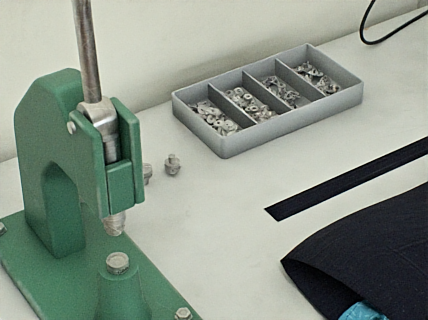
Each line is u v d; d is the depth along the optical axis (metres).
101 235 0.984
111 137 0.772
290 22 1.271
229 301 0.930
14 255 0.963
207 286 0.946
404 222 0.942
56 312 0.902
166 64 1.192
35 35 1.069
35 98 0.835
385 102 1.186
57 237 0.944
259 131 1.107
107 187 0.780
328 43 1.295
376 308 0.840
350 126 1.148
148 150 1.117
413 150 1.109
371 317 0.858
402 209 0.975
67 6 1.072
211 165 1.094
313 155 1.106
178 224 1.017
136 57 1.161
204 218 1.024
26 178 0.942
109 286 0.851
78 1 0.719
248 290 0.941
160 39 1.167
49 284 0.931
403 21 1.338
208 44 1.213
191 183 1.069
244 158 1.103
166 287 0.925
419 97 1.194
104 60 1.137
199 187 1.064
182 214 1.029
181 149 1.118
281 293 0.937
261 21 1.242
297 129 1.143
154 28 1.154
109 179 0.774
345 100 1.163
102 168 0.764
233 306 0.925
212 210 1.034
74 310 0.904
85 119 0.761
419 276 0.863
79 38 0.737
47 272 0.943
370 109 1.175
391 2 1.359
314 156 1.104
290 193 1.054
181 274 0.959
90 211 1.013
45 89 0.805
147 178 1.056
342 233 0.934
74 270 0.945
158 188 1.063
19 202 1.048
